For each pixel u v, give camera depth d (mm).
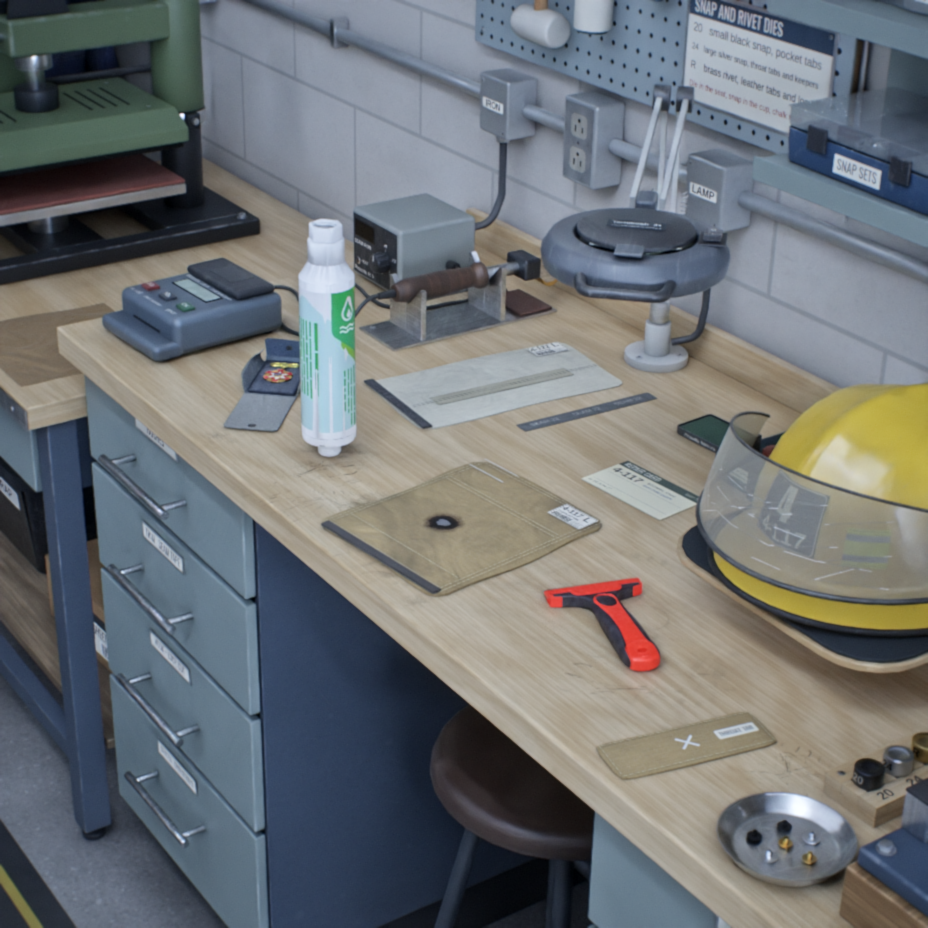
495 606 1814
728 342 2320
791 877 1444
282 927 2449
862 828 1508
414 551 1899
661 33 2289
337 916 2502
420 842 2540
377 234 2547
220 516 2197
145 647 2536
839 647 1619
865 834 1501
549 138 2584
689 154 2260
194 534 2281
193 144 3120
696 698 1675
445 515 1971
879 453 1636
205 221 3104
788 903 1422
